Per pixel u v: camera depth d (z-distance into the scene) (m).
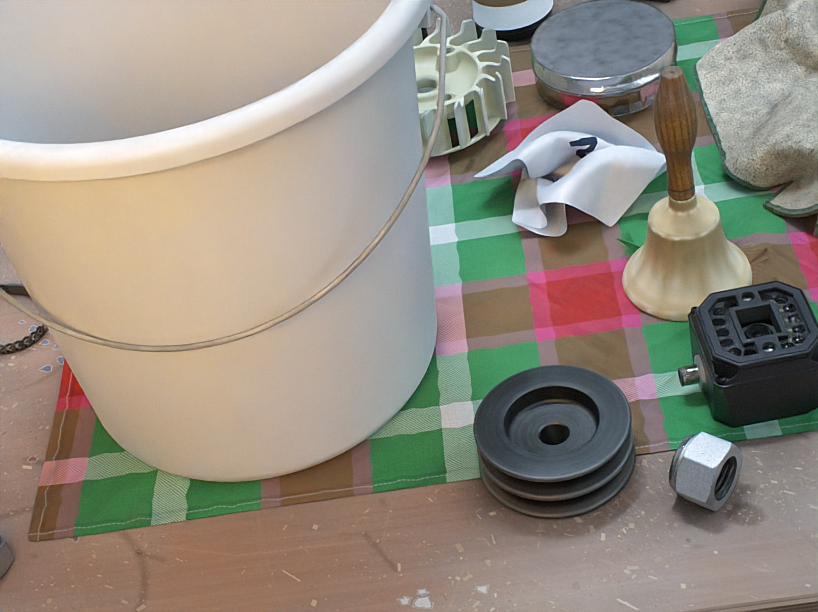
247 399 0.868
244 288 0.809
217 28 0.989
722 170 1.083
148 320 0.822
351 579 0.868
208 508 0.924
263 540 0.899
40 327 1.066
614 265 1.027
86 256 0.794
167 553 0.904
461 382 0.969
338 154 0.788
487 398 0.907
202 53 0.999
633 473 0.893
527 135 1.150
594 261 1.033
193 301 0.809
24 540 0.929
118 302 0.816
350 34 0.954
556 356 0.972
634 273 1.000
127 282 0.802
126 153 0.719
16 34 0.928
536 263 1.041
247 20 0.984
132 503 0.936
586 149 1.069
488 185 1.113
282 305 0.826
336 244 0.822
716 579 0.829
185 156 0.722
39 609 0.888
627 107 1.143
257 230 0.786
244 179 0.761
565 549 0.860
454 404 0.955
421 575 0.862
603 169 1.039
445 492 0.905
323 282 0.831
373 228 0.840
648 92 1.142
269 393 0.868
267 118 0.726
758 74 1.145
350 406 0.904
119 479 0.953
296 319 0.837
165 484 0.944
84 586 0.895
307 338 0.850
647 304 0.985
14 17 0.924
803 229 1.024
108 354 0.858
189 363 0.844
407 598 0.852
